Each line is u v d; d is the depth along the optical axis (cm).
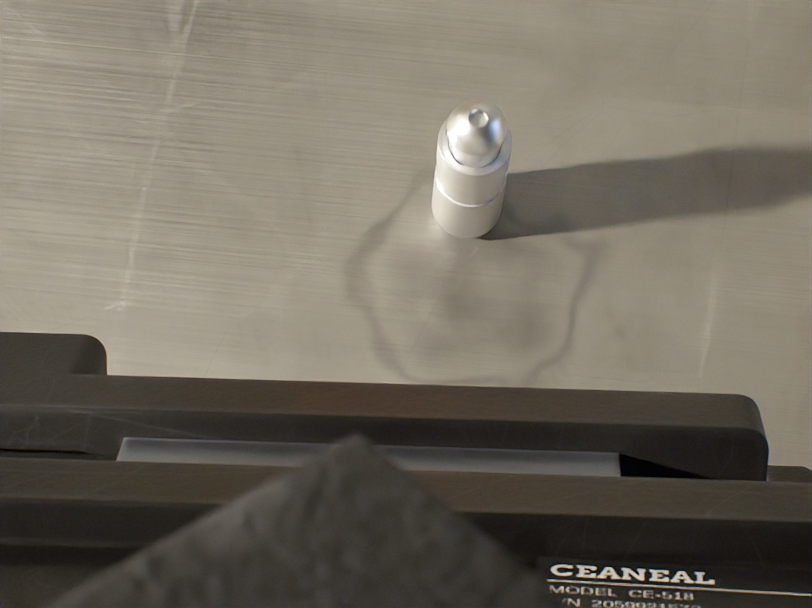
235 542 6.9
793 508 18.1
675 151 41.0
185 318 39.8
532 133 41.0
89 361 20.7
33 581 17.6
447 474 18.6
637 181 40.8
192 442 19.6
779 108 41.3
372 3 41.7
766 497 18.3
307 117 41.0
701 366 39.7
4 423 19.7
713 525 17.9
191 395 19.9
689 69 41.5
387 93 41.2
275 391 20.0
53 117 40.9
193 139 40.8
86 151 40.7
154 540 18.1
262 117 41.0
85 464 18.6
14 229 40.2
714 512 18.0
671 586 17.6
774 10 41.9
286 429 19.6
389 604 6.8
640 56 41.5
